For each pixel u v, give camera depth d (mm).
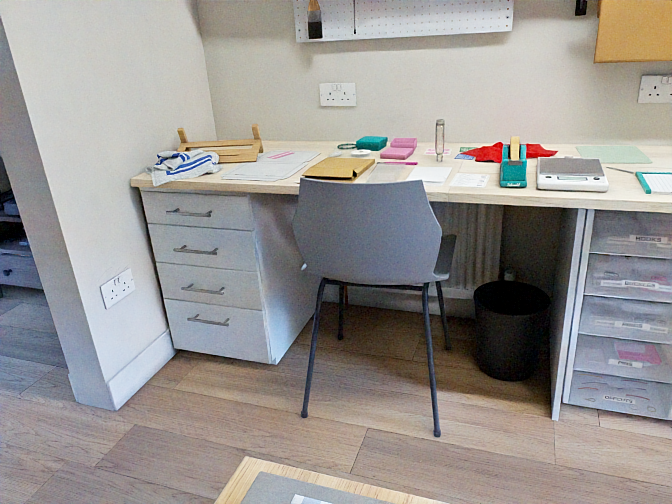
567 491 1417
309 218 1486
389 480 1488
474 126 1933
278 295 1979
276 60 2085
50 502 1492
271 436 1674
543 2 1711
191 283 1923
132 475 1563
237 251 1801
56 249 1612
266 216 1836
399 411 1741
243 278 1838
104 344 1771
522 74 1813
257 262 1803
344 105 2055
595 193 1360
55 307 1721
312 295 2310
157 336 2033
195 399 1864
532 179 1502
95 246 1700
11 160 1528
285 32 2029
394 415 1725
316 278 2340
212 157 1851
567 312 1507
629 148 1730
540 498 1402
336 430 1680
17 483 1563
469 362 1958
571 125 1825
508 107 1870
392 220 1409
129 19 1764
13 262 2466
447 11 1791
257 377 1956
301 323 2226
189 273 1912
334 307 2391
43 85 1474
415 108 1978
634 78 1709
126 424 1767
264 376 1959
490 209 1945
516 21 1757
